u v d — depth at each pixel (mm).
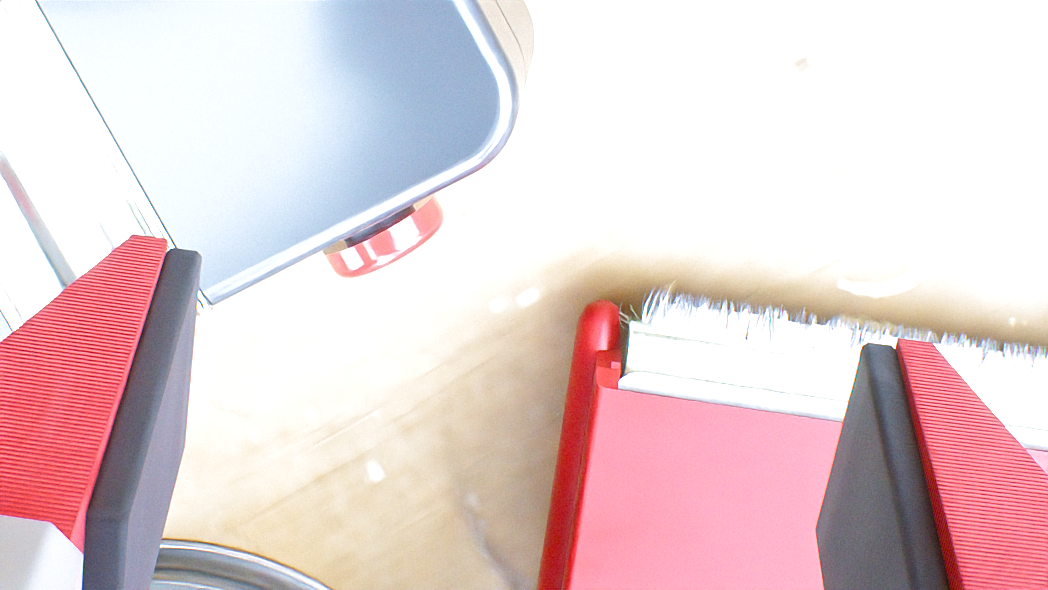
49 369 116
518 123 250
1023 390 243
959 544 112
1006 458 121
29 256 223
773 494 240
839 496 132
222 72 214
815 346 244
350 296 257
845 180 249
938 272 251
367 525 263
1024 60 244
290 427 261
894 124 247
